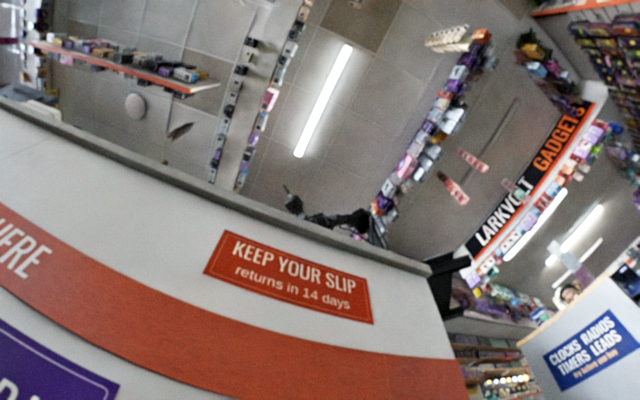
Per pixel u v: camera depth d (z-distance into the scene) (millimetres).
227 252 381
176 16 1741
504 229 2446
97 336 186
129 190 381
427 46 1845
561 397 578
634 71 888
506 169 2445
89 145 401
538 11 1387
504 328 3098
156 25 1771
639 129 1286
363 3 1690
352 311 388
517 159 2361
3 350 117
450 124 1953
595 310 612
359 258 520
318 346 306
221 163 2332
